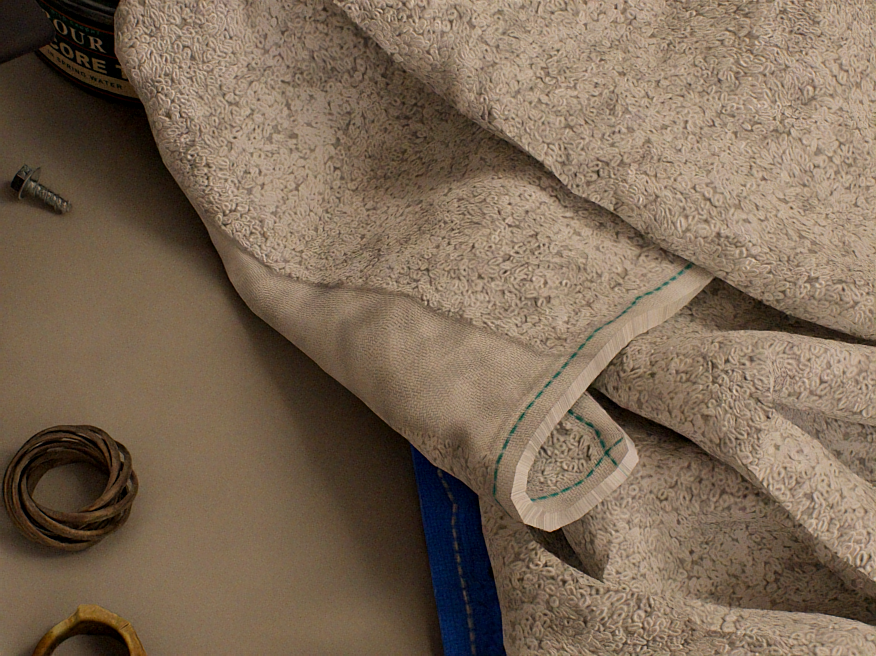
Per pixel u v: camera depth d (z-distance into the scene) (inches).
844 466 13.64
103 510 14.65
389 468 15.52
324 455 15.56
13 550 14.90
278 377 15.98
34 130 17.40
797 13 15.46
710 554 14.24
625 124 15.21
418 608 14.80
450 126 16.65
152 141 17.40
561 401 13.66
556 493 13.76
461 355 14.28
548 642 13.57
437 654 14.58
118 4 16.72
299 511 15.24
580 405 14.06
